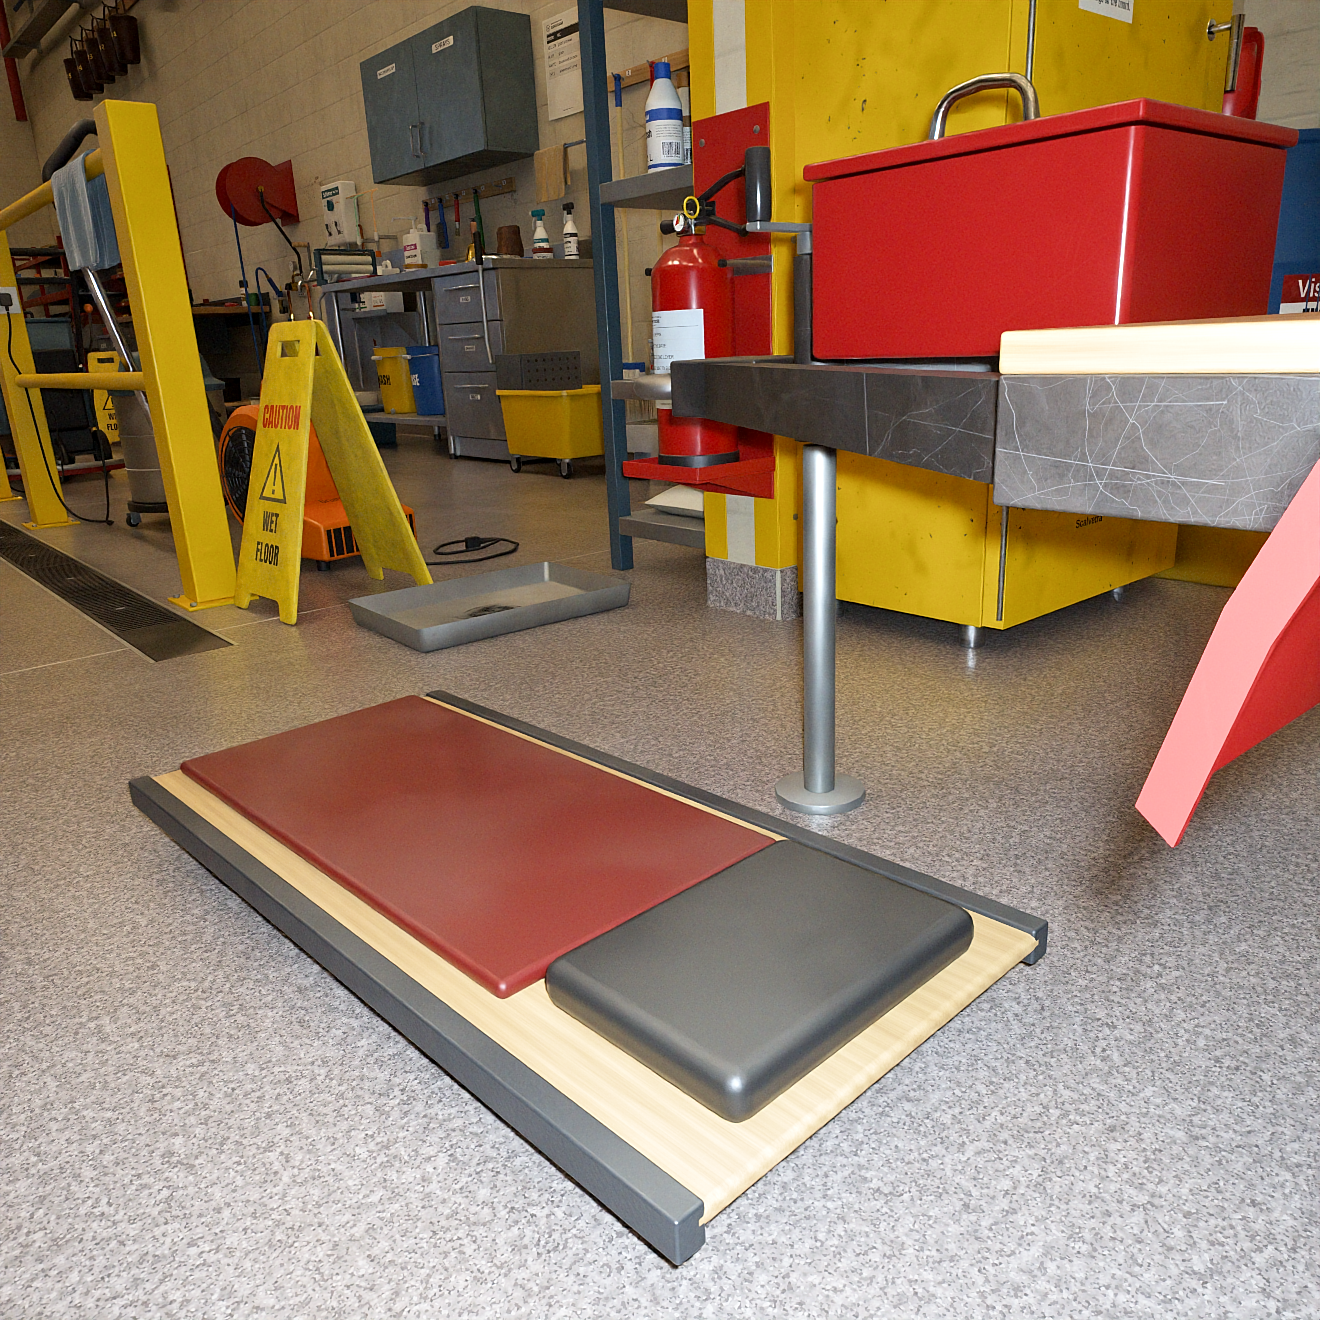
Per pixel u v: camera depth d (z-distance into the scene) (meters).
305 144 7.015
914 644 1.872
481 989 0.801
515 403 4.411
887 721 1.516
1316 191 2.065
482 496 3.939
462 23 4.852
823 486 1.153
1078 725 1.467
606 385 2.452
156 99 8.907
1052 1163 0.711
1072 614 2.011
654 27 4.377
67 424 5.076
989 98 1.549
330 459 2.455
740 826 1.006
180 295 2.254
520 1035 0.745
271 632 2.163
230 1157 0.752
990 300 0.822
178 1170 0.742
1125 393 0.508
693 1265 0.647
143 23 8.734
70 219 2.504
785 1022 0.682
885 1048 0.714
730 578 2.138
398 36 5.860
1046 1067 0.802
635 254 4.787
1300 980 0.891
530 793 1.102
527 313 4.718
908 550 1.850
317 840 1.019
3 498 4.510
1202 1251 0.639
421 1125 0.774
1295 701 0.305
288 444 2.226
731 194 1.895
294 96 6.978
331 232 6.774
